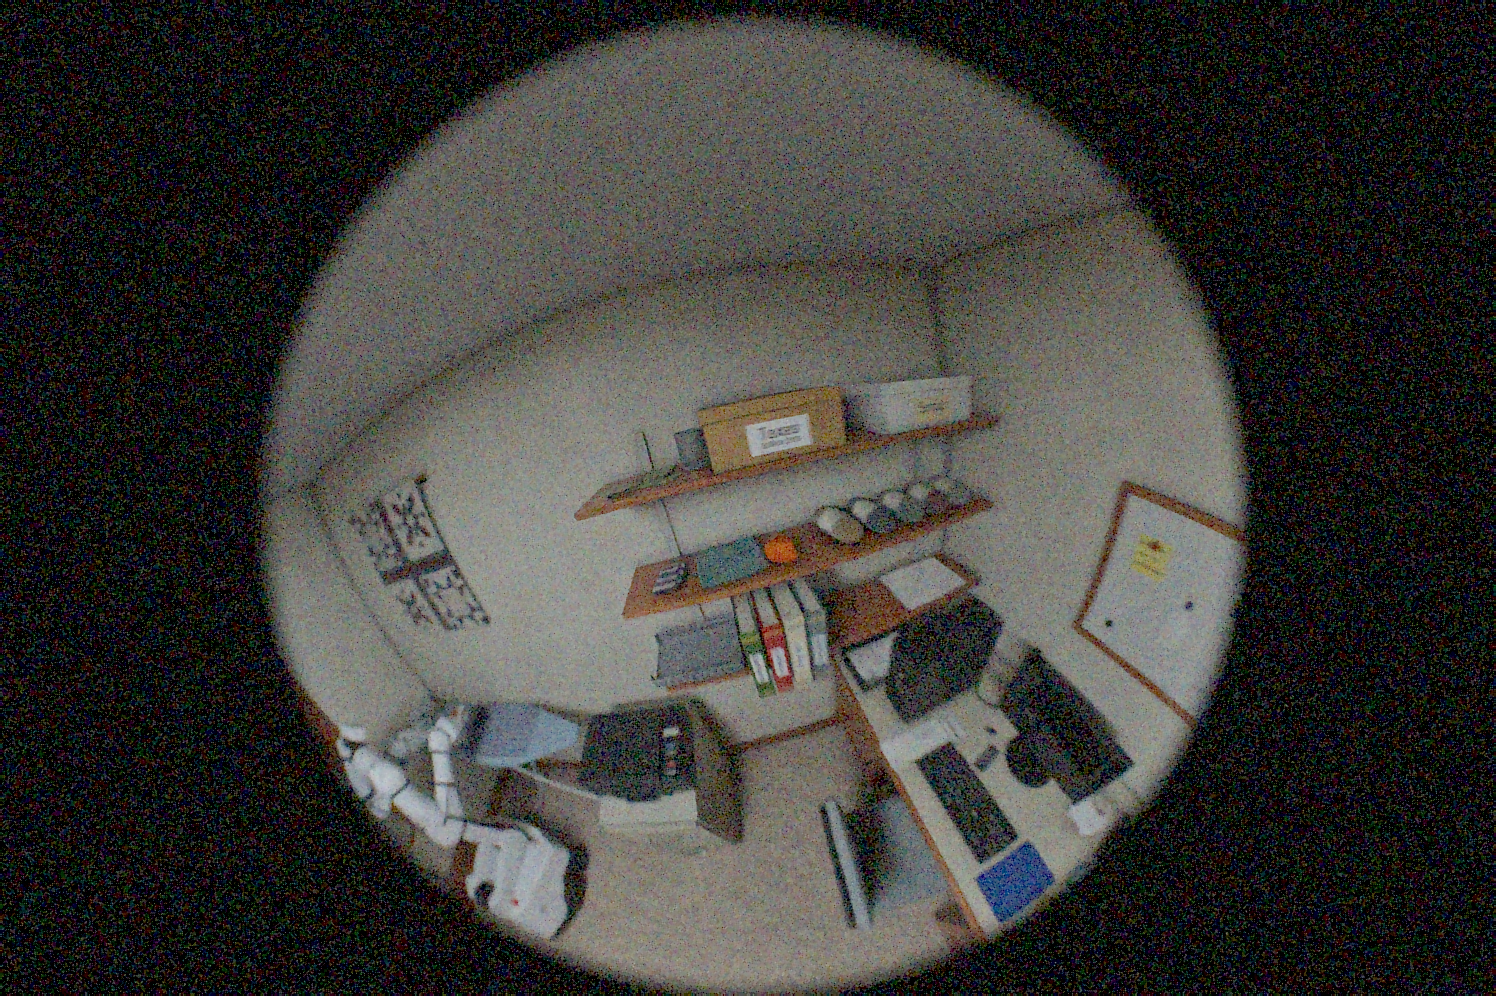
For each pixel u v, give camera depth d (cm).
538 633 99.6
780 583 83.0
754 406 61.9
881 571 118.7
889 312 83.4
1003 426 75.2
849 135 21.7
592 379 75.6
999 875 25.2
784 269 74.0
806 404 64.0
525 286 45.4
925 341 88.8
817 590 115.2
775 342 81.8
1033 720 54.0
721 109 16.4
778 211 44.5
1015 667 81.0
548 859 60.0
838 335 83.9
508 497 80.9
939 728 80.0
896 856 55.5
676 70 9.3
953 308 77.1
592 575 95.8
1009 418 71.9
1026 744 58.2
